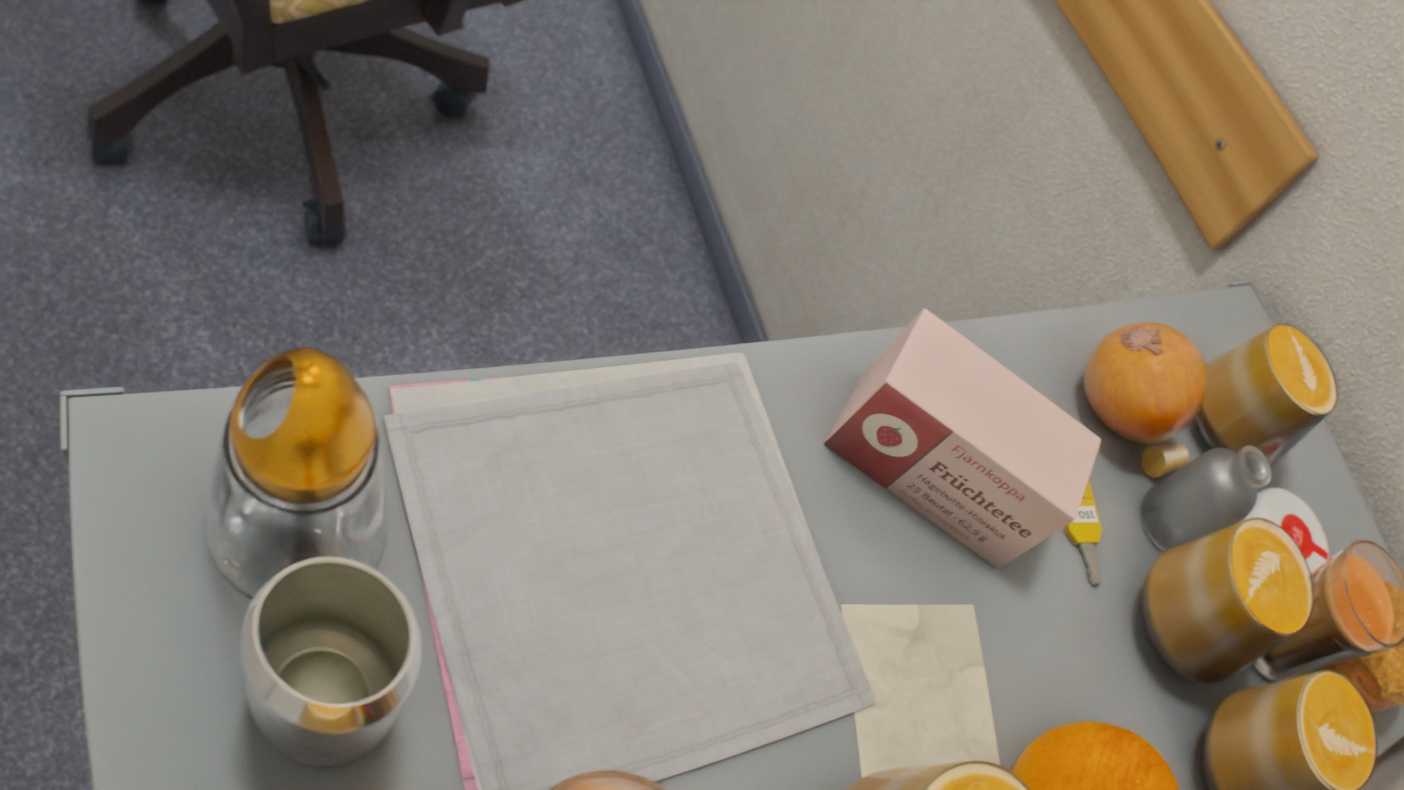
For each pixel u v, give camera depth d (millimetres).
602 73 2000
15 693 1056
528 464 522
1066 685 543
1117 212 1012
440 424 519
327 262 1563
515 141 1828
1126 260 1003
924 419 536
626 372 575
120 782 372
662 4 1973
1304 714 472
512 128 1844
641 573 506
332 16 1310
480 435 523
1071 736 477
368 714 335
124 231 1473
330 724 330
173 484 457
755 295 1703
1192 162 900
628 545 513
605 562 504
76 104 1571
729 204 1770
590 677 466
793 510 555
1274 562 529
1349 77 757
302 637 434
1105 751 459
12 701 1049
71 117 1554
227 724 403
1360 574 548
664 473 544
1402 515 715
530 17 2030
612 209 1808
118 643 406
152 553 435
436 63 1703
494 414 533
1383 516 731
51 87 1573
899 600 545
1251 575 518
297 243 1565
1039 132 1110
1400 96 713
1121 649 568
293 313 1493
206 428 479
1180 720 550
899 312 1358
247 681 347
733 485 553
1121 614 583
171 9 1753
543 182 1794
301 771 402
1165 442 681
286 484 360
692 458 555
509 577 484
